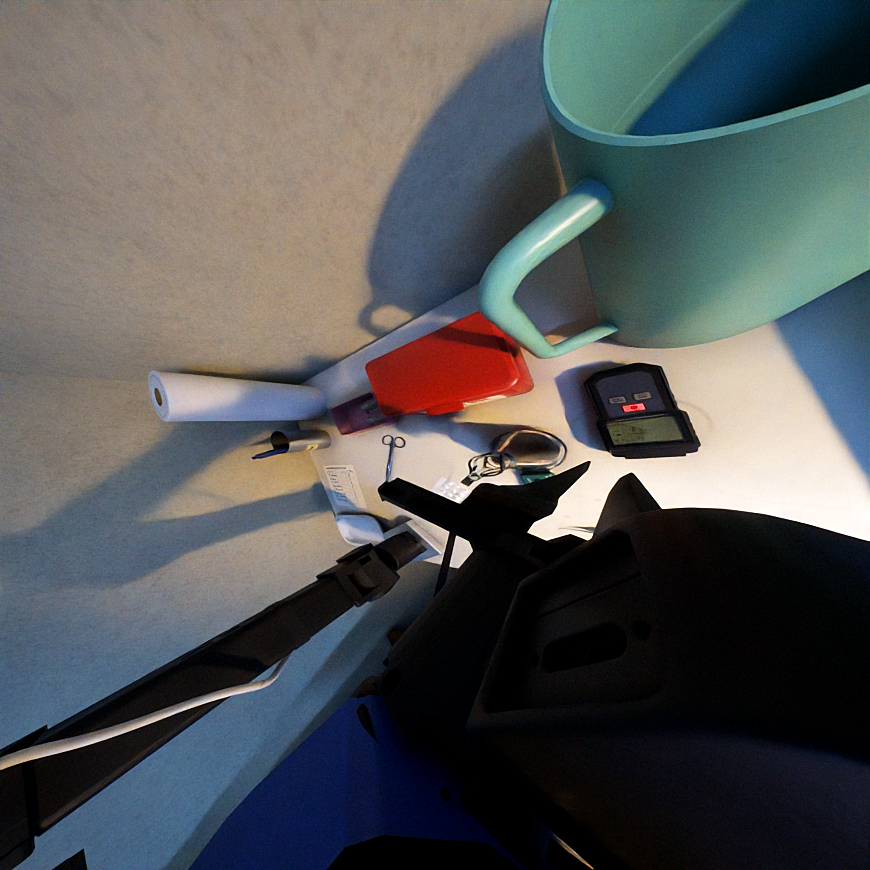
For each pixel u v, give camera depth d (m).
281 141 0.138
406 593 0.671
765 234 0.070
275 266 0.224
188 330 0.301
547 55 0.059
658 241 0.080
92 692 0.298
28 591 0.290
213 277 0.226
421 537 0.385
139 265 0.203
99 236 0.175
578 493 0.259
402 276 0.262
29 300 0.221
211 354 0.368
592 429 0.240
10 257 0.180
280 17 0.100
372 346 0.382
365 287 0.271
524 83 0.130
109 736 0.129
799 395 0.167
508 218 0.210
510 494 0.091
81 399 0.371
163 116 0.122
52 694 0.280
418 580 0.716
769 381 0.173
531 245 0.079
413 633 0.068
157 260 0.201
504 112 0.140
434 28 0.108
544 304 0.241
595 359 0.227
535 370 0.258
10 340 0.271
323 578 0.287
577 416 0.245
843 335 0.153
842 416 0.160
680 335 0.162
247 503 0.478
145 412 0.417
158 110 0.120
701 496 0.206
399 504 0.114
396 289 0.282
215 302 0.259
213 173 0.148
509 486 0.098
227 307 0.270
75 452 0.350
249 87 0.117
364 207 0.183
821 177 0.053
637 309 0.134
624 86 0.081
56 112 0.116
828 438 0.165
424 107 0.133
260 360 0.413
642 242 0.082
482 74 0.124
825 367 0.159
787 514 0.182
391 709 0.051
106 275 0.207
